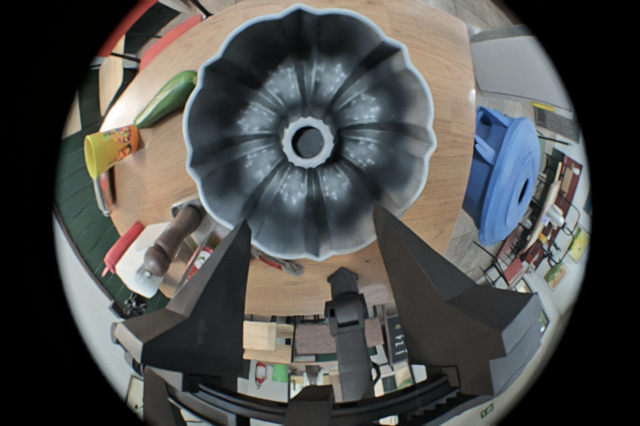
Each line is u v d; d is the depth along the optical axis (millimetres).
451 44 123
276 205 238
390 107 175
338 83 175
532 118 585
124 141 124
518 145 217
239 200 196
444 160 239
